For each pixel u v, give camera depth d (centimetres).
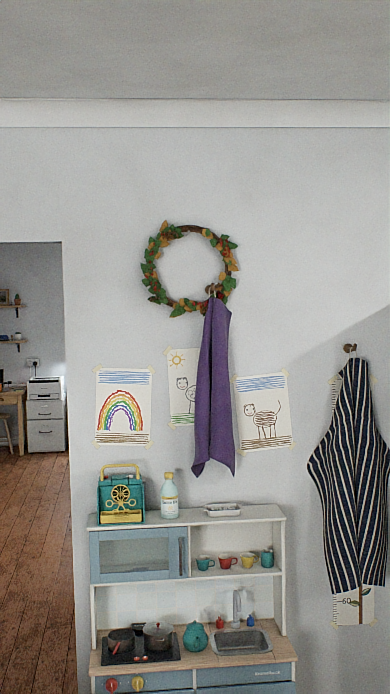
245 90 256.9
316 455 289.2
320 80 246.3
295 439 288.7
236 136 277.4
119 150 273.3
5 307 865.7
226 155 277.5
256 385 285.3
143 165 274.6
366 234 285.4
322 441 287.7
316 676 297.1
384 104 276.8
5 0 173.3
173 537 266.4
